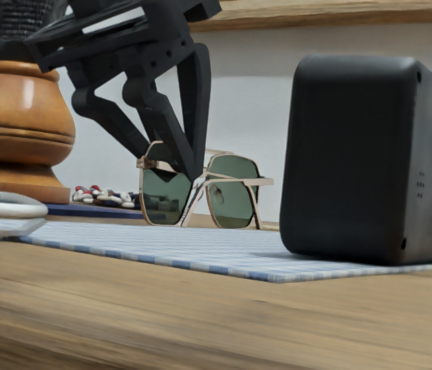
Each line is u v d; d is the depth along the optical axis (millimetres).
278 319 140
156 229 412
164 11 395
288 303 165
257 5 1004
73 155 1189
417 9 825
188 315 135
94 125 1168
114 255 233
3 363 135
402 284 237
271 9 931
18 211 406
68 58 480
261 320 137
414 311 170
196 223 626
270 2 993
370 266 275
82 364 124
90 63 477
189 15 420
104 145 1154
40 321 134
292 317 144
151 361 118
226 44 1040
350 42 935
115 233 346
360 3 864
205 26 1016
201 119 467
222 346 115
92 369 123
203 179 1046
